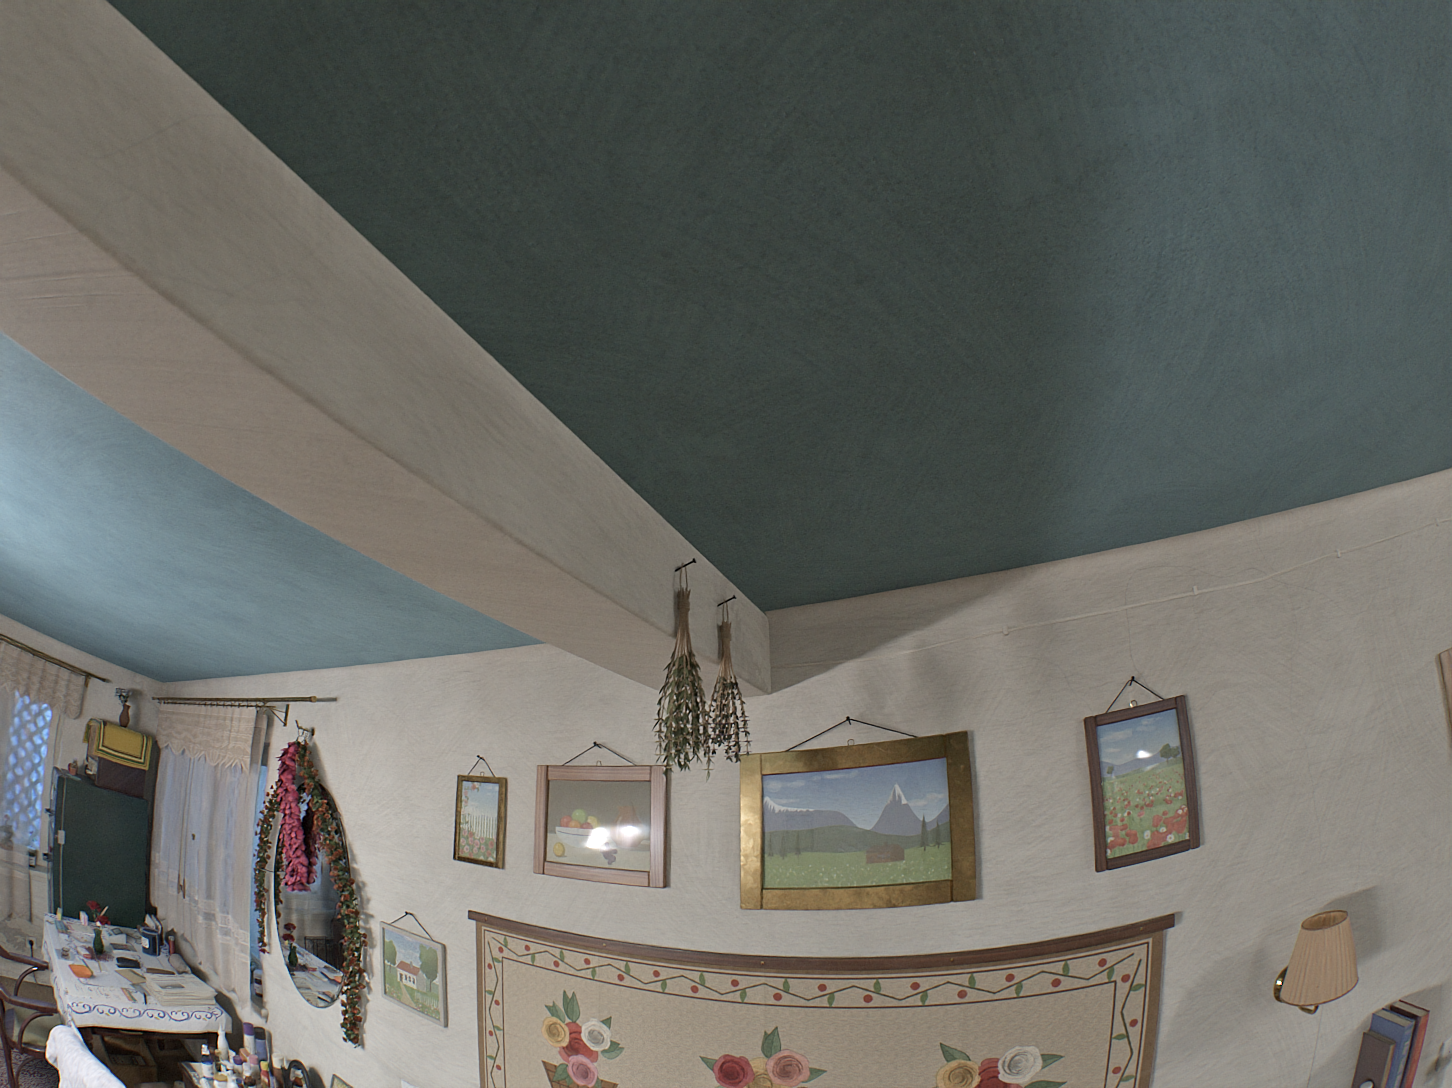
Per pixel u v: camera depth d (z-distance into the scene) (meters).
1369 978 0.334
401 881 1.428
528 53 0.280
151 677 2.822
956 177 0.360
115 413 0.544
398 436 0.427
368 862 1.511
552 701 1.433
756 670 1.130
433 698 1.626
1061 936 0.762
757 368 0.583
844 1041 0.839
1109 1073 0.581
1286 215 0.279
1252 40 0.157
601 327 0.529
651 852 1.155
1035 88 0.274
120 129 0.172
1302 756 0.634
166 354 0.281
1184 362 0.495
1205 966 0.589
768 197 0.398
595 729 1.349
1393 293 0.275
